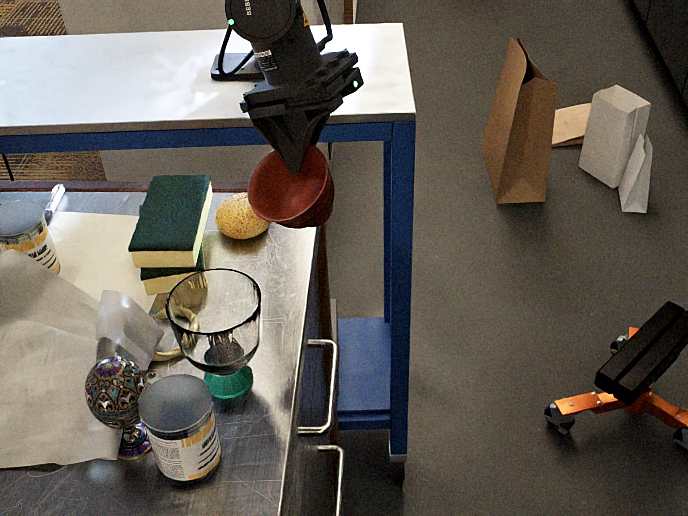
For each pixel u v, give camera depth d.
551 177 2.602
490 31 3.400
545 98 2.309
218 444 0.755
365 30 1.381
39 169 2.734
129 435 0.776
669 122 2.824
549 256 2.314
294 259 0.987
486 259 2.313
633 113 2.395
